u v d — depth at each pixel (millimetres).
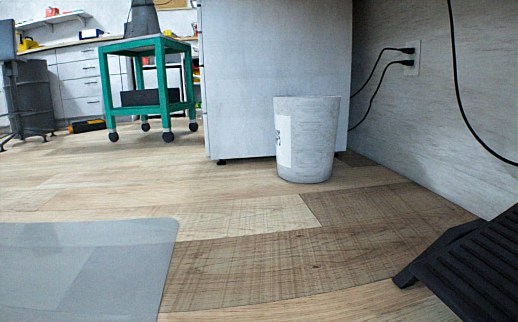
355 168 902
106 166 1005
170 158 1097
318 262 422
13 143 1692
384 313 305
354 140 1127
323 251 451
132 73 2541
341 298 340
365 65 993
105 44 1301
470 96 529
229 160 1044
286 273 399
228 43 839
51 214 588
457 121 580
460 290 251
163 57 1285
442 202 605
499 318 197
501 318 195
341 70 926
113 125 1465
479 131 514
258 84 897
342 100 963
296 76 908
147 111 1378
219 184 788
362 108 1052
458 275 272
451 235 347
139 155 1164
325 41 885
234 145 951
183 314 320
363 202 636
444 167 631
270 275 396
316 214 587
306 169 758
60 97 2321
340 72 928
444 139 631
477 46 483
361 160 995
